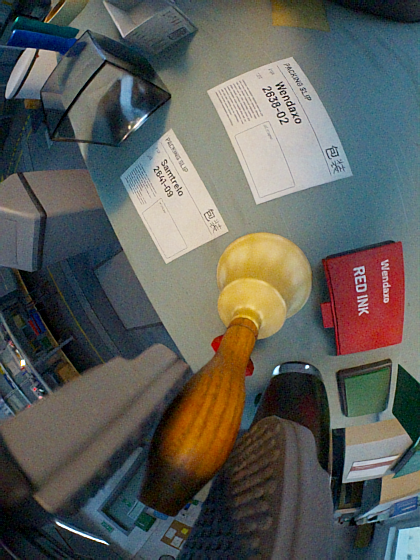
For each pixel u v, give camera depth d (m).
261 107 0.106
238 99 0.108
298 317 0.163
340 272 0.121
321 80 0.080
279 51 0.077
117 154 0.165
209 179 0.145
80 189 0.785
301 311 0.160
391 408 0.156
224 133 0.125
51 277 2.006
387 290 0.110
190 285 0.194
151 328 1.529
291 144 0.111
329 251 0.132
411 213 0.094
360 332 0.130
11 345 1.808
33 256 0.667
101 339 2.015
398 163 0.085
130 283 1.410
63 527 0.771
